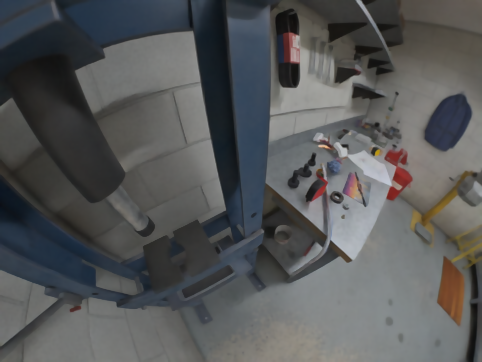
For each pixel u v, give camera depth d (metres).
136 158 0.433
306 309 0.832
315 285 0.967
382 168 0.700
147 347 0.338
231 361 0.578
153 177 0.517
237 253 0.470
